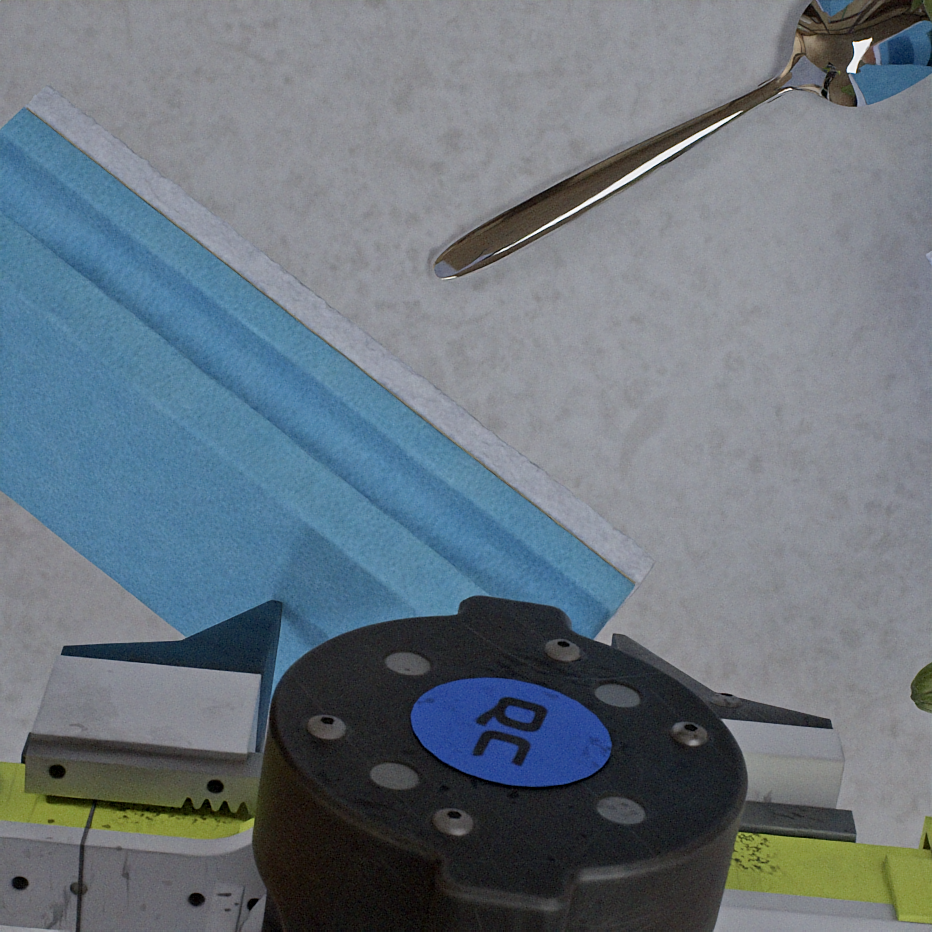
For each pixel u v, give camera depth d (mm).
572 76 643
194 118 643
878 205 648
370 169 645
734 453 656
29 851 436
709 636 662
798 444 656
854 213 648
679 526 658
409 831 308
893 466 657
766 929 440
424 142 645
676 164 646
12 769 454
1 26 640
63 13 640
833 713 665
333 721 325
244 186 646
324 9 640
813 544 659
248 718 456
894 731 666
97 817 443
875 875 451
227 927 338
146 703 457
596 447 655
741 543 659
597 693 345
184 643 488
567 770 325
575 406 654
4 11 639
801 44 634
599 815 317
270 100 643
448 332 651
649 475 656
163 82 642
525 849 308
